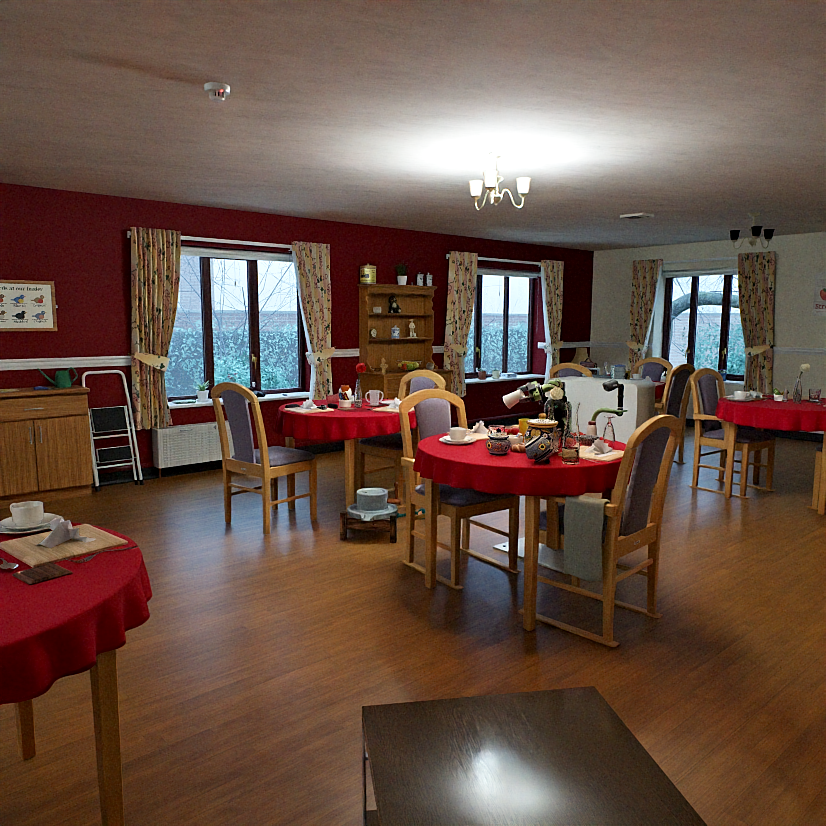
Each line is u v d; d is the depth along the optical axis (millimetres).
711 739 2296
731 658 2847
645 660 2828
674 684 2642
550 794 1375
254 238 6437
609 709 1676
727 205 5964
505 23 2316
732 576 3759
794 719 2413
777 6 2184
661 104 3180
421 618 3218
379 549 4182
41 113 3350
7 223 5117
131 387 5838
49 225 5302
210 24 2331
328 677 2686
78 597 1554
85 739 2285
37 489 5146
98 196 5510
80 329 5526
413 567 3863
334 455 7065
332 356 7142
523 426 3438
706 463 6728
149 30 2381
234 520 4774
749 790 2047
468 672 2727
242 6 2196
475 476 3028
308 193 5458
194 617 3221
